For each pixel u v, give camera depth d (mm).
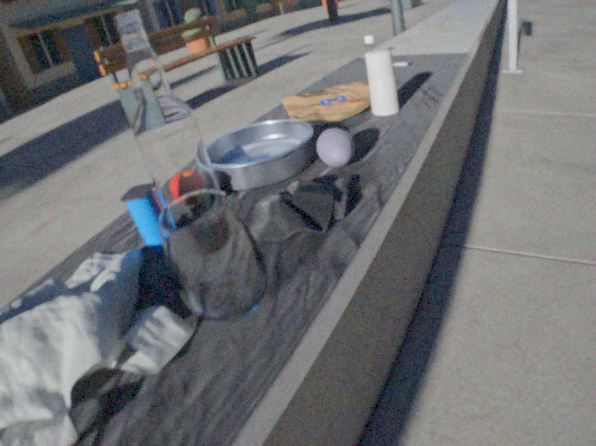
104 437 273
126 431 276
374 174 560
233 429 265
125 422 283
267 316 363
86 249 556
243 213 543
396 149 618
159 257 492
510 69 2713
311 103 948
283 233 464
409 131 673
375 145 648
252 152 707
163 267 470
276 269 421
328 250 431
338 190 513
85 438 274
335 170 597
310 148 628
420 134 653
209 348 341
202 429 269
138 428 277
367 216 471
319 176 591
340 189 511
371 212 477
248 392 292
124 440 268
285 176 595
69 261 535
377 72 721
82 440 272
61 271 515
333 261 413
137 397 304
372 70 725
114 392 312
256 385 297
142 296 427
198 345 347
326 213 460
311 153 633
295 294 381
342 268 400
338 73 1209
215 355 333
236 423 269
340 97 945
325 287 381
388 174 551
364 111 817
